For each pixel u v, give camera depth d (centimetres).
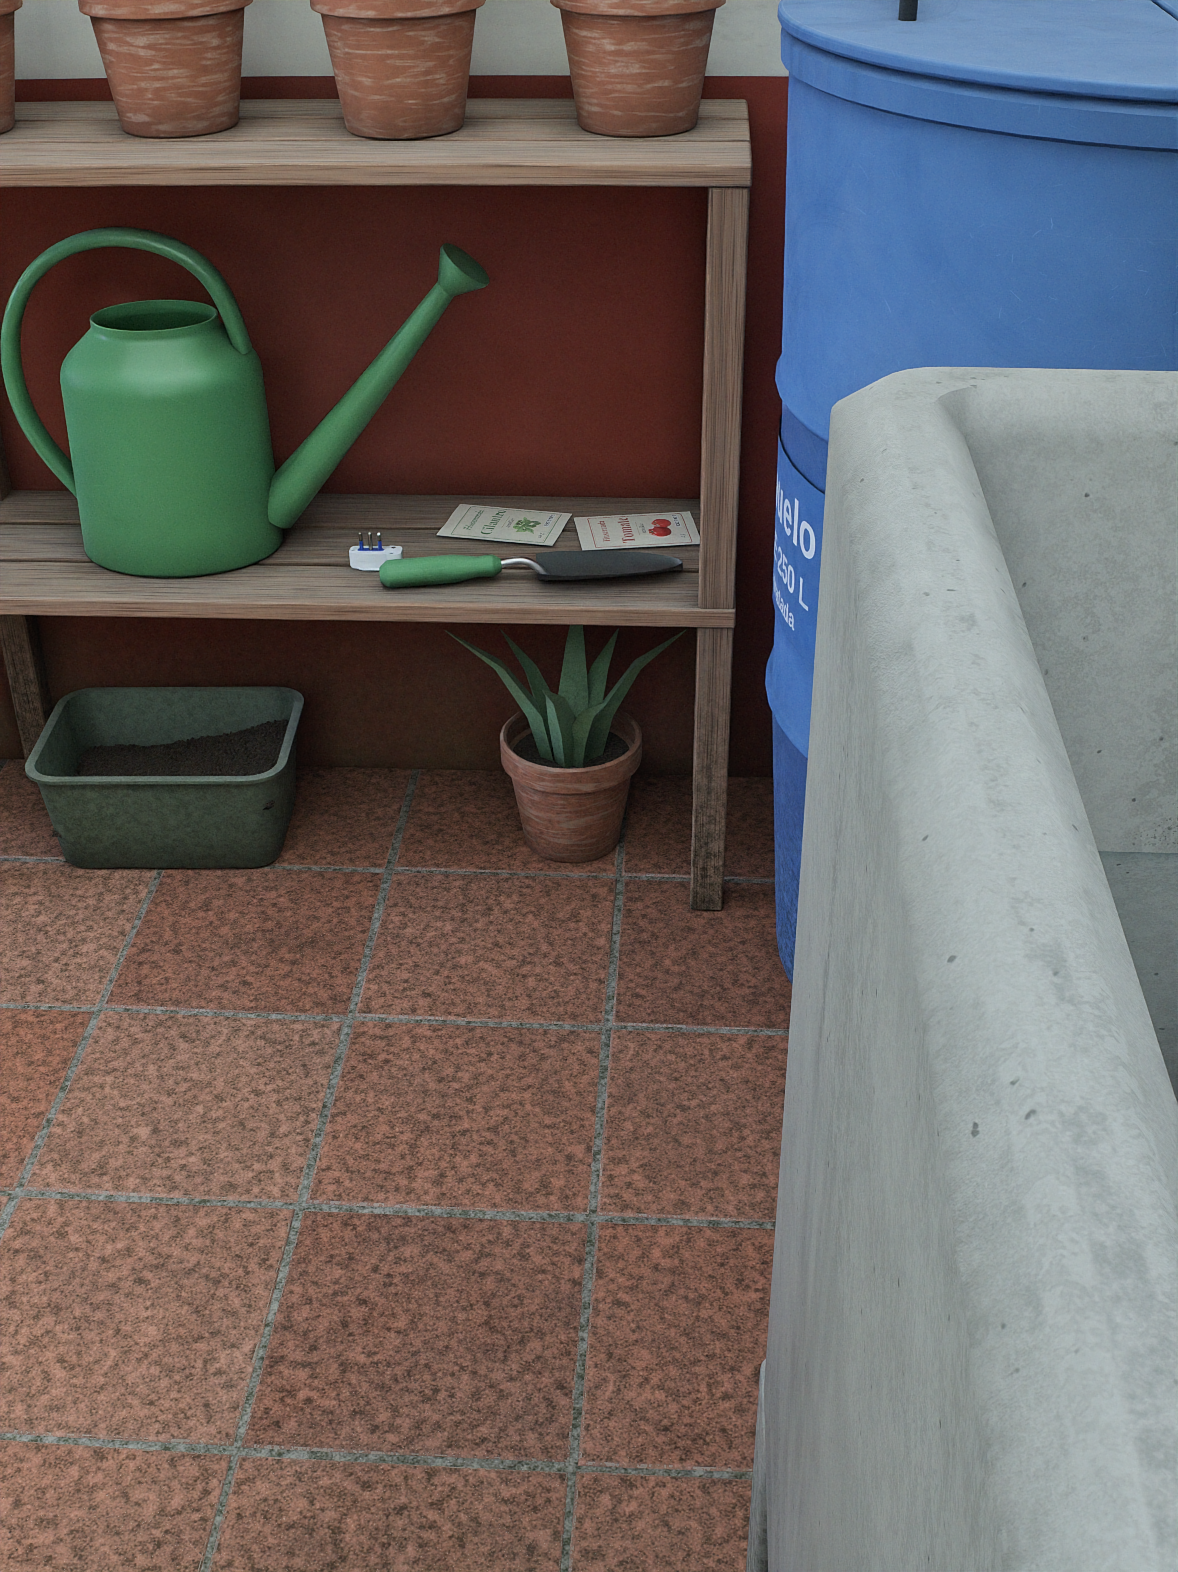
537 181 151.2
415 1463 133.1
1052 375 69.5
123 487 174.3
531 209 179.8
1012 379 69.1
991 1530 28.8
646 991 180.3
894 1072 44.0
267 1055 172.5
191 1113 165.6
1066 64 117.1
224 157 153.7
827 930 65.7
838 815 62.2
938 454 62.6
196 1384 139.2
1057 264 120.8
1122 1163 33.1
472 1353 141.8
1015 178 119.4
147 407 169.4
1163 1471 27.4
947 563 55.1
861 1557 47.9
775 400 189.0
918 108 121.2
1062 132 115.6
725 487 165.5
